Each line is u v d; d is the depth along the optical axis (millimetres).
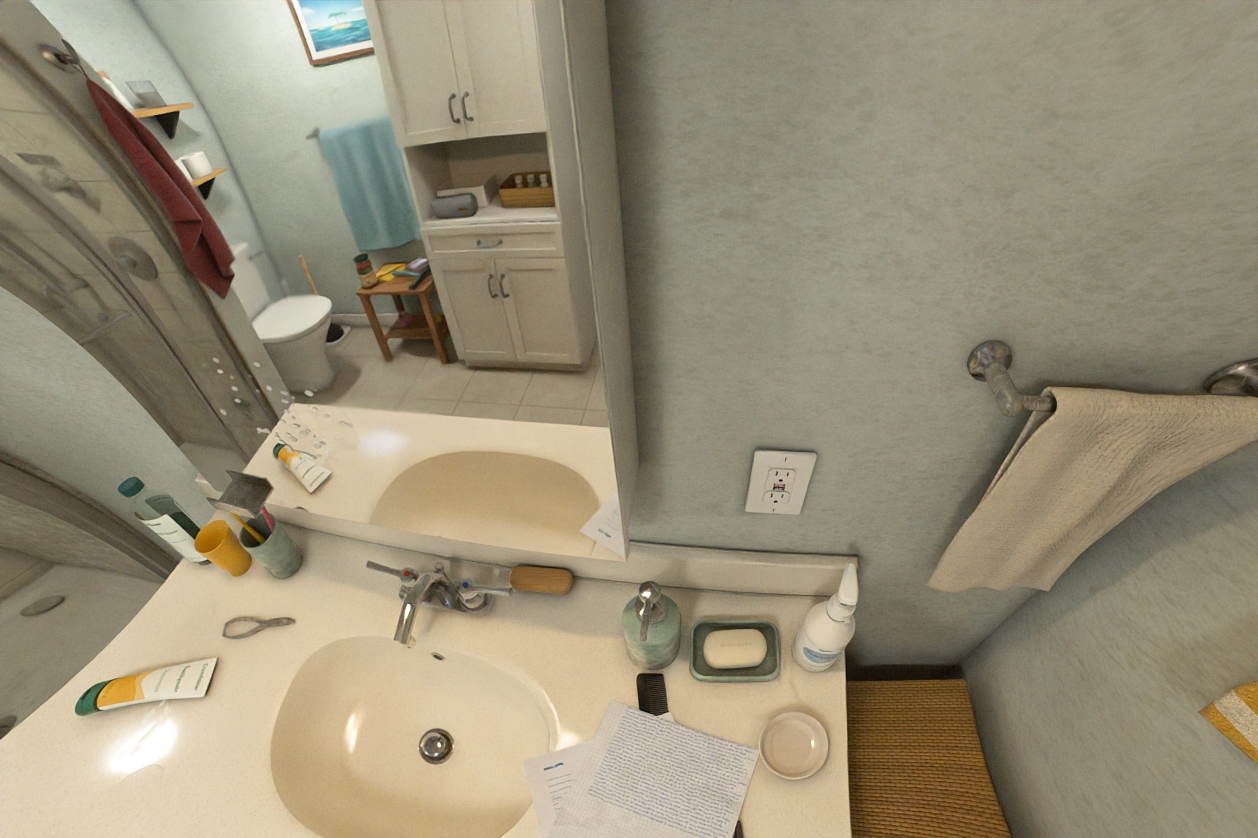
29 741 642
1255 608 447
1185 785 503
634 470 593
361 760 707
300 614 769
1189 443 389
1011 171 333
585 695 675
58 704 670
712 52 324
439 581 744
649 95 354
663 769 587
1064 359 433
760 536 703
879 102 324
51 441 946
